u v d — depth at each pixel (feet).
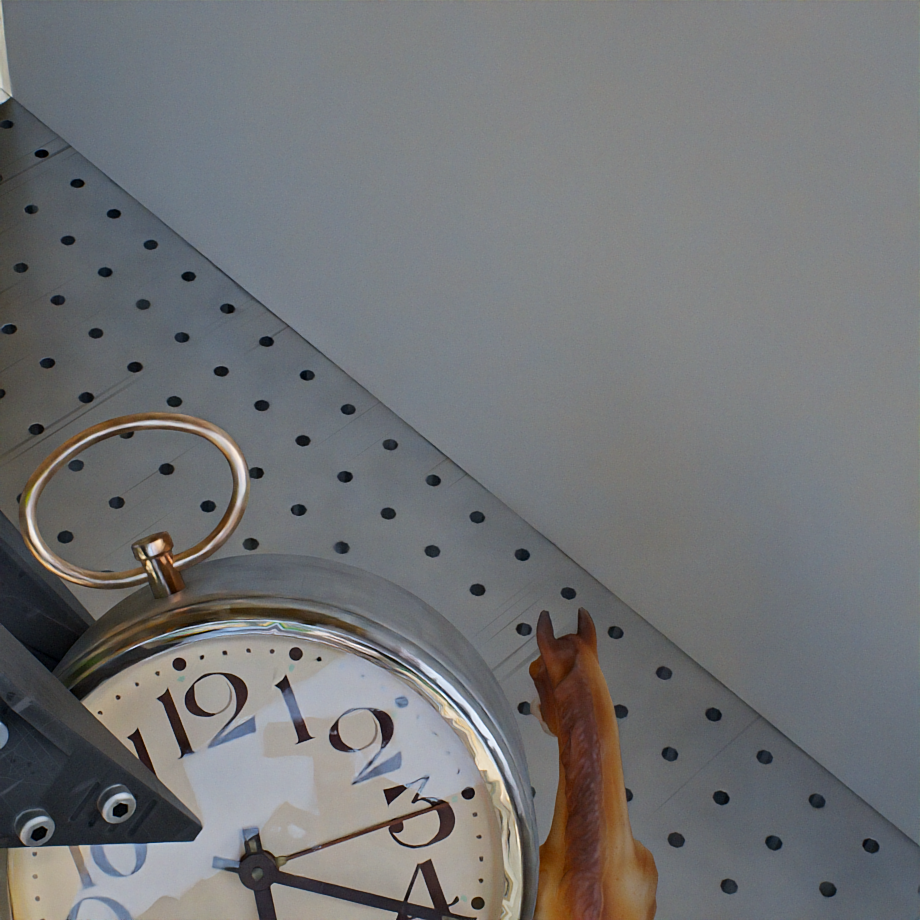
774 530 2.358
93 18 2.851
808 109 1.967
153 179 2.974
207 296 2.942
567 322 2.432
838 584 2.327
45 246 2.973
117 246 2.986
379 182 2.559
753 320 2.189
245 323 2.916
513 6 2.197
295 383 2.856
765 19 1.946
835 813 2.507
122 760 1.127
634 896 1.967
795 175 2.027
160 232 3.012
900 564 2.230
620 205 2.246
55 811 1.102
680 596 2.570
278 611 1.177
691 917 2.403
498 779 1.188
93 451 2.749
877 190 1.959
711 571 2.492
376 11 2.376
